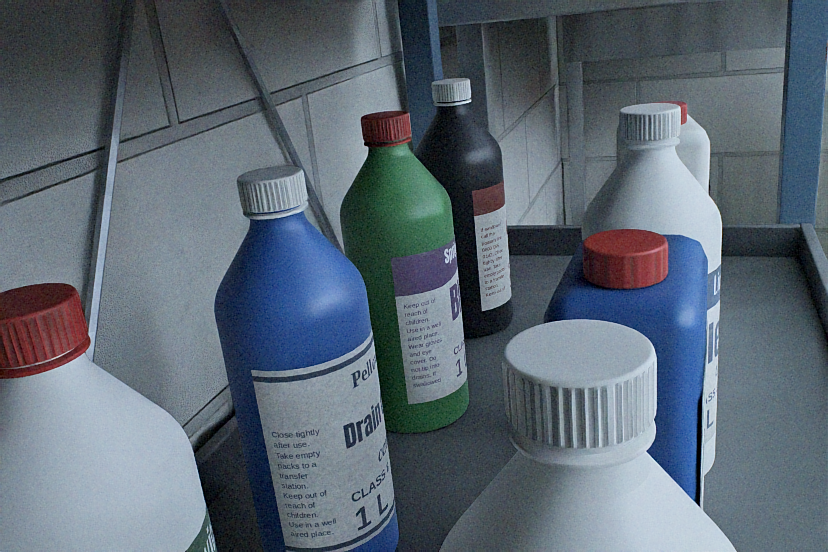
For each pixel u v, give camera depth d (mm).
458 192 698
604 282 304
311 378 402
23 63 419
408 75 936
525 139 1679
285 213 398
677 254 333
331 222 780
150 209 519
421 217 544
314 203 726
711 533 189
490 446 575
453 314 584
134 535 254
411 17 910
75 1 453
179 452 276
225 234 603
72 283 455
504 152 1494
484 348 728
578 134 1956
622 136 463
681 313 288
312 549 437
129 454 259
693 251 342
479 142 697
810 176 839
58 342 251
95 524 246
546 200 1934
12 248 414
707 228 452
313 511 428
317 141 749
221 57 594
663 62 1964
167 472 267
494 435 588
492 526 187
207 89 578
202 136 573
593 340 182
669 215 447
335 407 413
